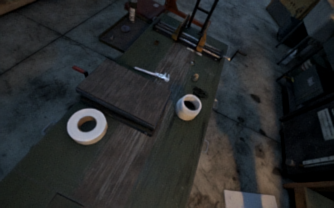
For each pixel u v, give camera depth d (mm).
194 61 1122
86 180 601
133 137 735
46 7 1834
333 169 1085
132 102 682
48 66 1430
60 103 1279
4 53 1387
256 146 1550
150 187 644
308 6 2803
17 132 1094
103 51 1698
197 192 1187
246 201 1232
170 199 640
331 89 1615
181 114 828
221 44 1366
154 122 658
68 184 581
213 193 1212
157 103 711
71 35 1702
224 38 2503
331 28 1907
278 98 2043
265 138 1633
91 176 612
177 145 771
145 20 1313
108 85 695
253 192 1297
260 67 2323
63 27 1735
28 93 1256
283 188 1385
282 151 1600
